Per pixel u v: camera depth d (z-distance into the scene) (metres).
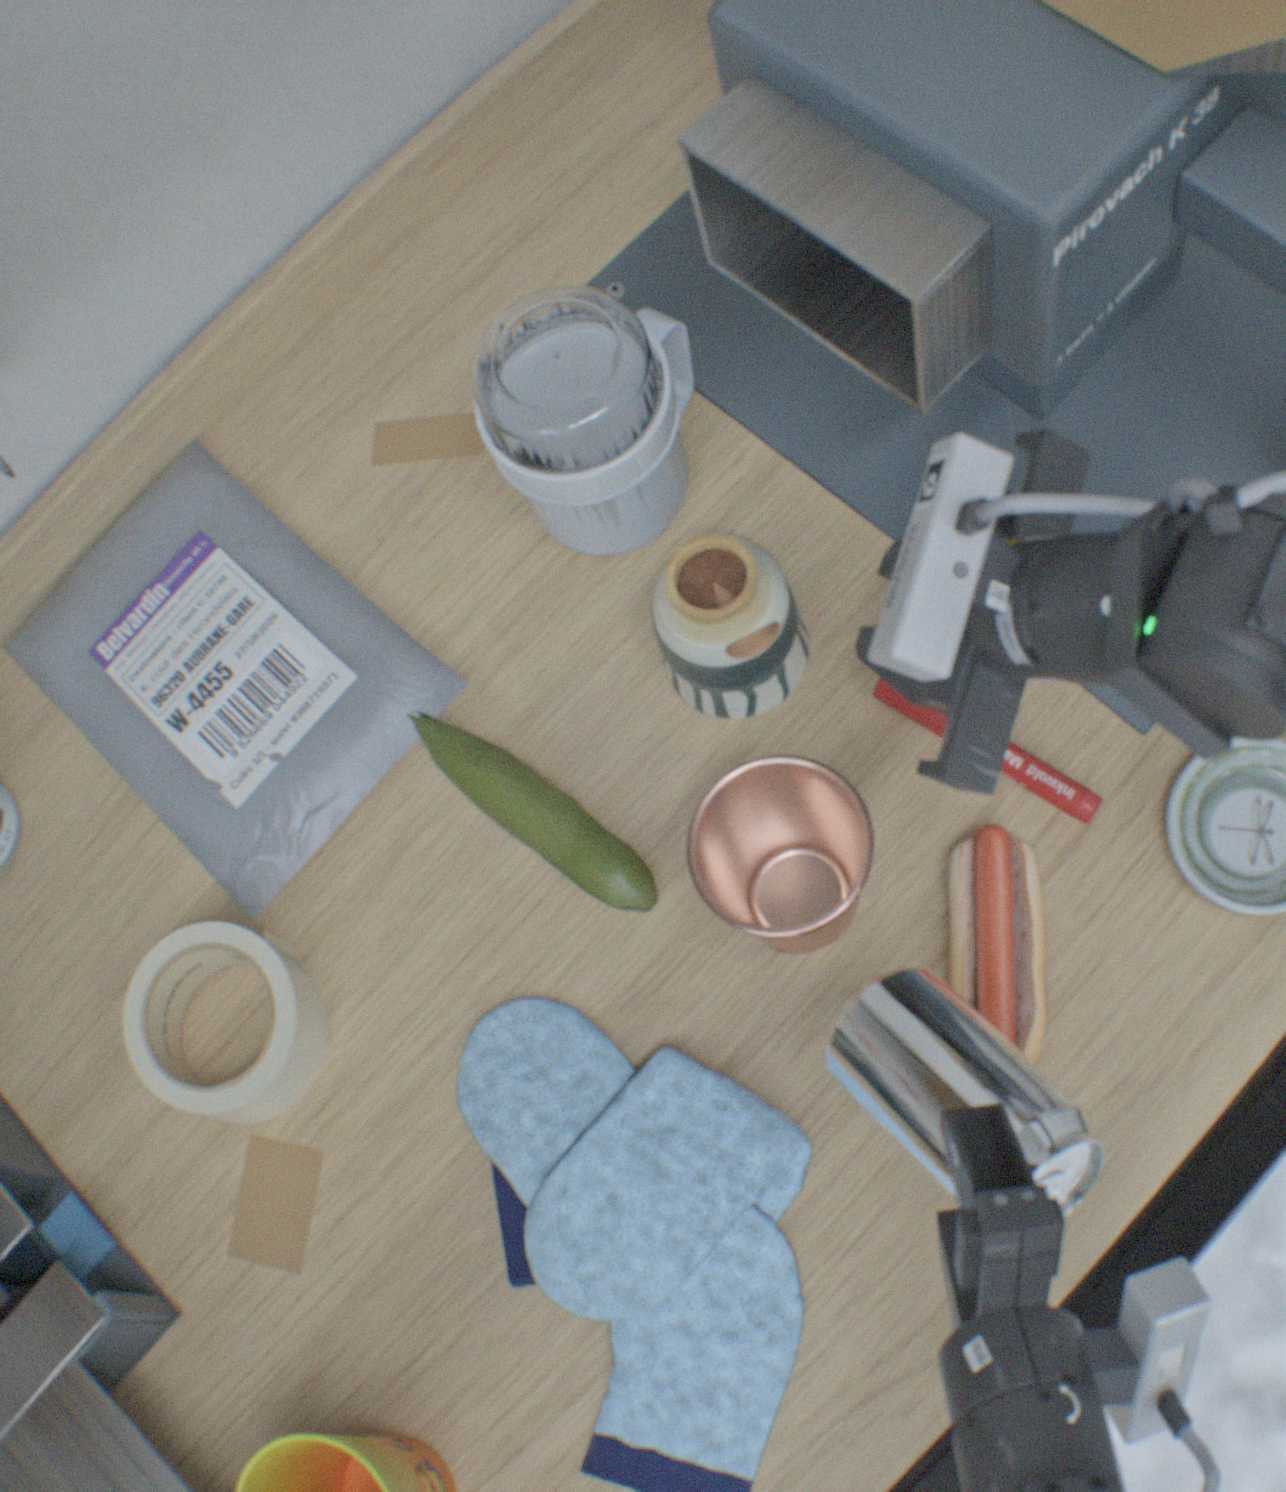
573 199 1.056
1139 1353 0.586
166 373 0.973
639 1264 0.810
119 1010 0.901
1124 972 0.856
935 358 0.741
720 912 0.776
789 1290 0.810
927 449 0.961
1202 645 0.539
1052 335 0.748
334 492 0.999
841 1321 0.810
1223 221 0.740
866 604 0.939
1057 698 0.910
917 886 0.882
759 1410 0.791
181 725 0.927
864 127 0.704
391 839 0.920
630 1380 0.801
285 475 1.007
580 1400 0.807
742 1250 0.815
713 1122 0.829
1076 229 0.683
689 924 0.888
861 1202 0.830
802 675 0.929
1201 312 0.976
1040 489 0.682
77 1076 0.890
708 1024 0.868
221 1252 0.849
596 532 0.915
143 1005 0.851
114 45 0.786
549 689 0.941
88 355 0.928
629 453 0.847
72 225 0.850
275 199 0.971
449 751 0.902
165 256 0.927
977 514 0.610
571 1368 0.813
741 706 0.909
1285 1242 0.801
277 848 0.907
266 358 1.025
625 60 1.094
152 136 0.855
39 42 0.743
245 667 0.935
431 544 0.980
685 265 1.021
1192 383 0.960
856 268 0.803
